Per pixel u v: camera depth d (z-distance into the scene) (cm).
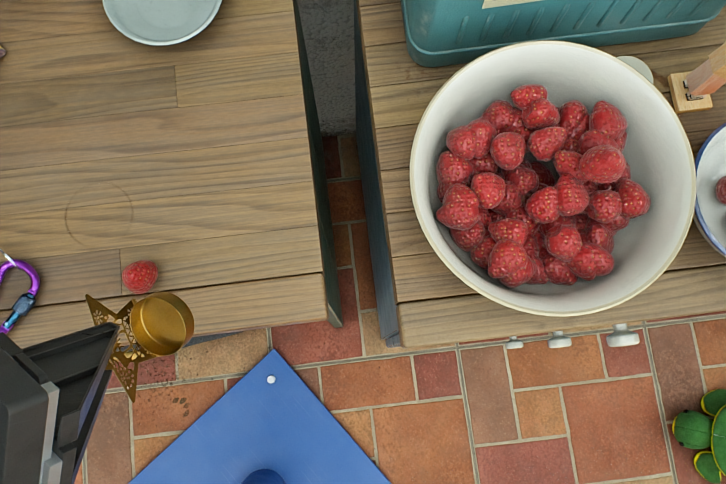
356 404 138.7
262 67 57.3
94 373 33.9
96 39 58.0
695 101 55.5
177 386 139.9
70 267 54.0
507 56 47.7
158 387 140.0
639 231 48.6
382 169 55.4
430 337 52.5
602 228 48.0
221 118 56.4
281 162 55.6
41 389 27.0
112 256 54.1
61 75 57.4
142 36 56.3
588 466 135.7
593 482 135.2
